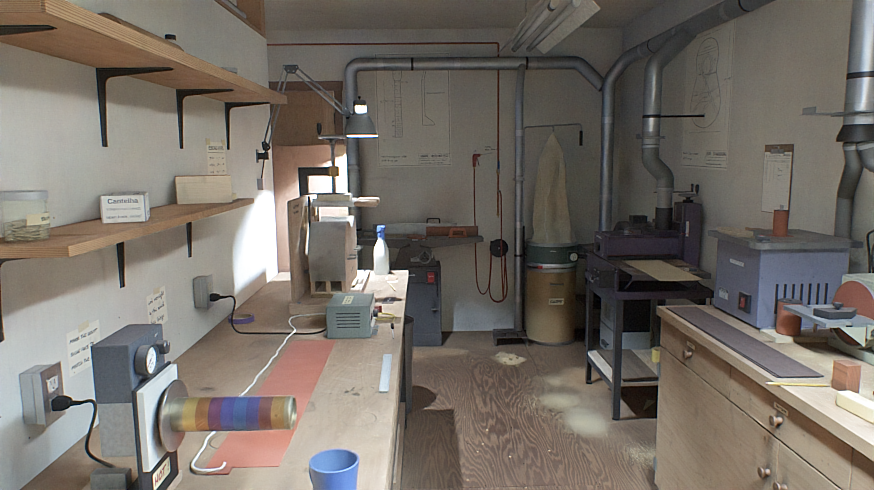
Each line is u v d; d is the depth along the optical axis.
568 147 5.137
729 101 3.300
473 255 5.241
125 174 1.652
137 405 1.030
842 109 2.420
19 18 0.968
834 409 1.555
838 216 2.357
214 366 1.867
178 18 2.033
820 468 1.572
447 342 5.011
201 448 1.330
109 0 1.581
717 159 3.440
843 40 2.408
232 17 2.623
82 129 1.445
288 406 1.086
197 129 2.191
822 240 2.229
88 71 1.475
